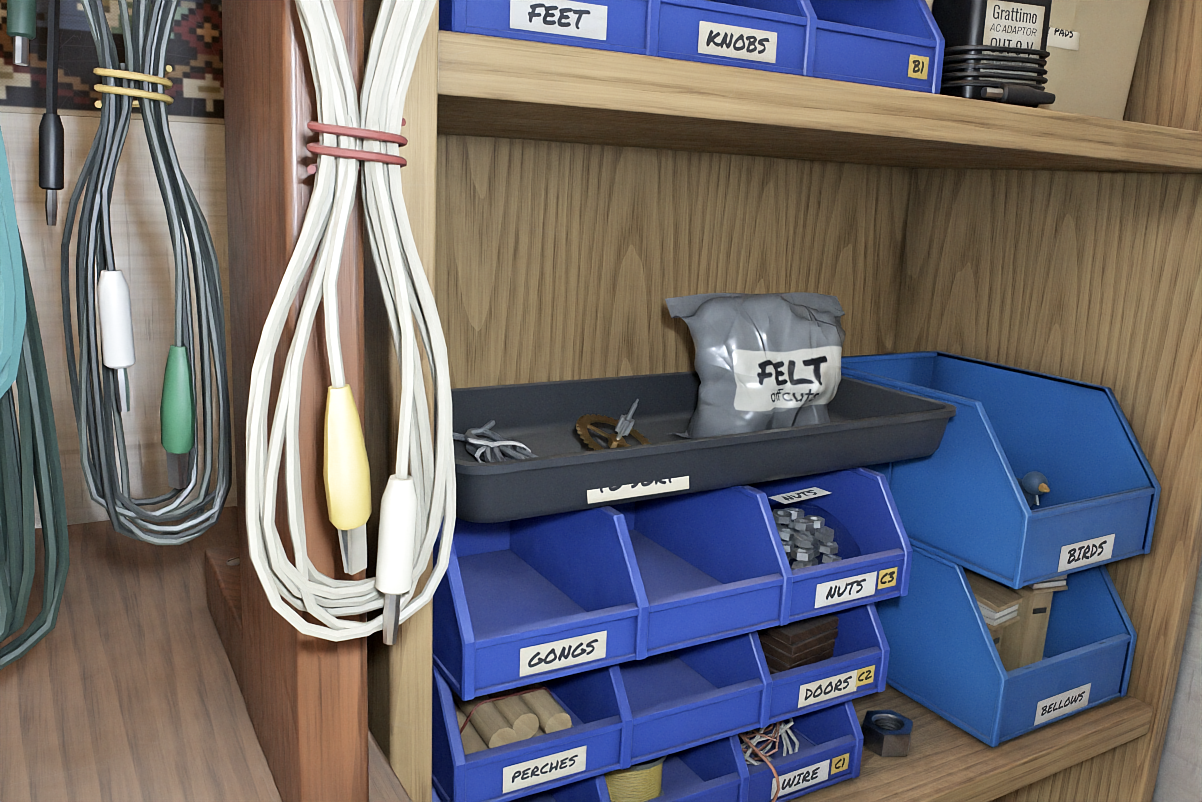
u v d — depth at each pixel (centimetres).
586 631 44.2
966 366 80.0
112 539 55.5
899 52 48.4
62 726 36.7
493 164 66.3
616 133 54.3
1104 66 62.8
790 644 54.2
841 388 67.3
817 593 51.3
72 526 57.2
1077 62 61.5
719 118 40.2
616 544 46.9
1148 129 54.9
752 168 77.1
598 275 72.2
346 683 29.5
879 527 55.7
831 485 59.0
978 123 47.8
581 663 44.5
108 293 30.1
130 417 61.9
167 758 35.1
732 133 49.2
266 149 27.5
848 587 52.4
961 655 64.8
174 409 31.8
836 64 46.6
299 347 23.2
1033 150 50.4
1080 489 71.7
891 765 61.0
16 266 25.1
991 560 62.3
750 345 57.5
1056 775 76.9
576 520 50.4
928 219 84.7
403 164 23.6
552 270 70.2
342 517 23.9
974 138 47.9
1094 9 61.0
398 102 23.3
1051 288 74.7
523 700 48.6
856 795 57.8
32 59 55.1
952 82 50.4
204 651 43.1
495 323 68.8
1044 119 50.2
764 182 78.0
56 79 39.2
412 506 24.8
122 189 58.9
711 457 49.7
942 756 62.3
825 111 42.9
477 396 58.3
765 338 57.6
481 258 67.3
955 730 65.4
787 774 56.0
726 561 54.0
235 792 33.4
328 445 23.5
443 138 64.1
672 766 58.8
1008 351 78.5
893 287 87.7
